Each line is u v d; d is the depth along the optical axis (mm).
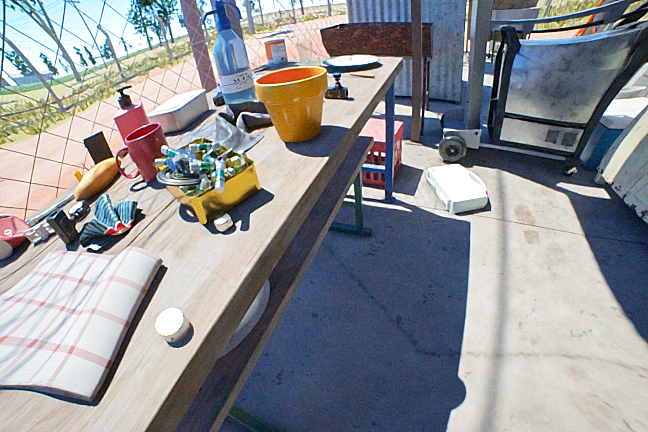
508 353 871
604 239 1151
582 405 700
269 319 643
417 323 1042
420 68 1708
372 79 891
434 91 2634
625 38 1135
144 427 207
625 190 1221
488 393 785
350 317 1106
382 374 917
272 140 609
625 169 1244
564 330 875
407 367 920
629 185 1205
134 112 606
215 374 551
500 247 1244
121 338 271
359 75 918
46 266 377
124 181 584
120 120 596
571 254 1125
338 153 562
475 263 1203
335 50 2065
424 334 1003
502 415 721
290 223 422
